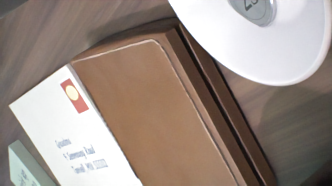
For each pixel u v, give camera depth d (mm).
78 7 386
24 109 557
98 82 373
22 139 621
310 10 225
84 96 442
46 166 608
